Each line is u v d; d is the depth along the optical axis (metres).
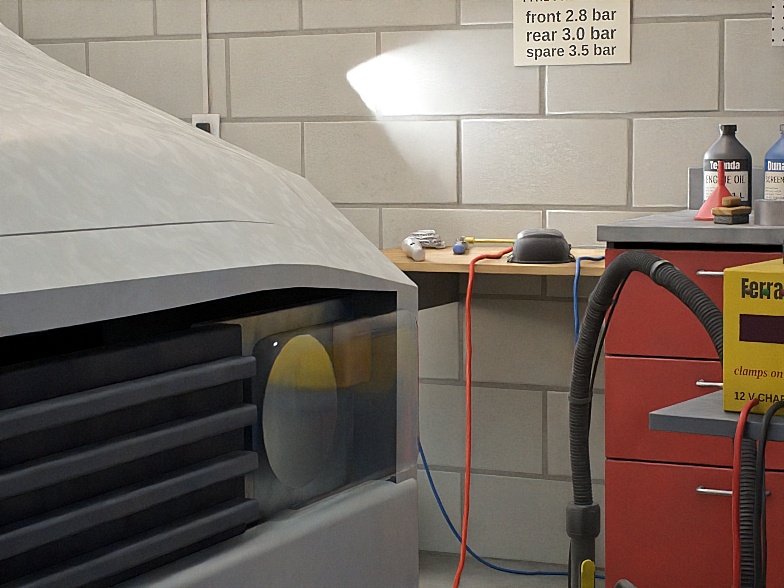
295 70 4.843
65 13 5.145
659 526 3.857
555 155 4.547
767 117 4.308
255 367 1.454
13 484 1.182
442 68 4.659
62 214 1.316
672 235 3.772
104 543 1.314
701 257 3.765
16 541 1.187
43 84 1.614
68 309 1.233
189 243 1.409
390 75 4.724
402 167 4.732
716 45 4.345
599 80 4.479
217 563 1.411
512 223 4.613
